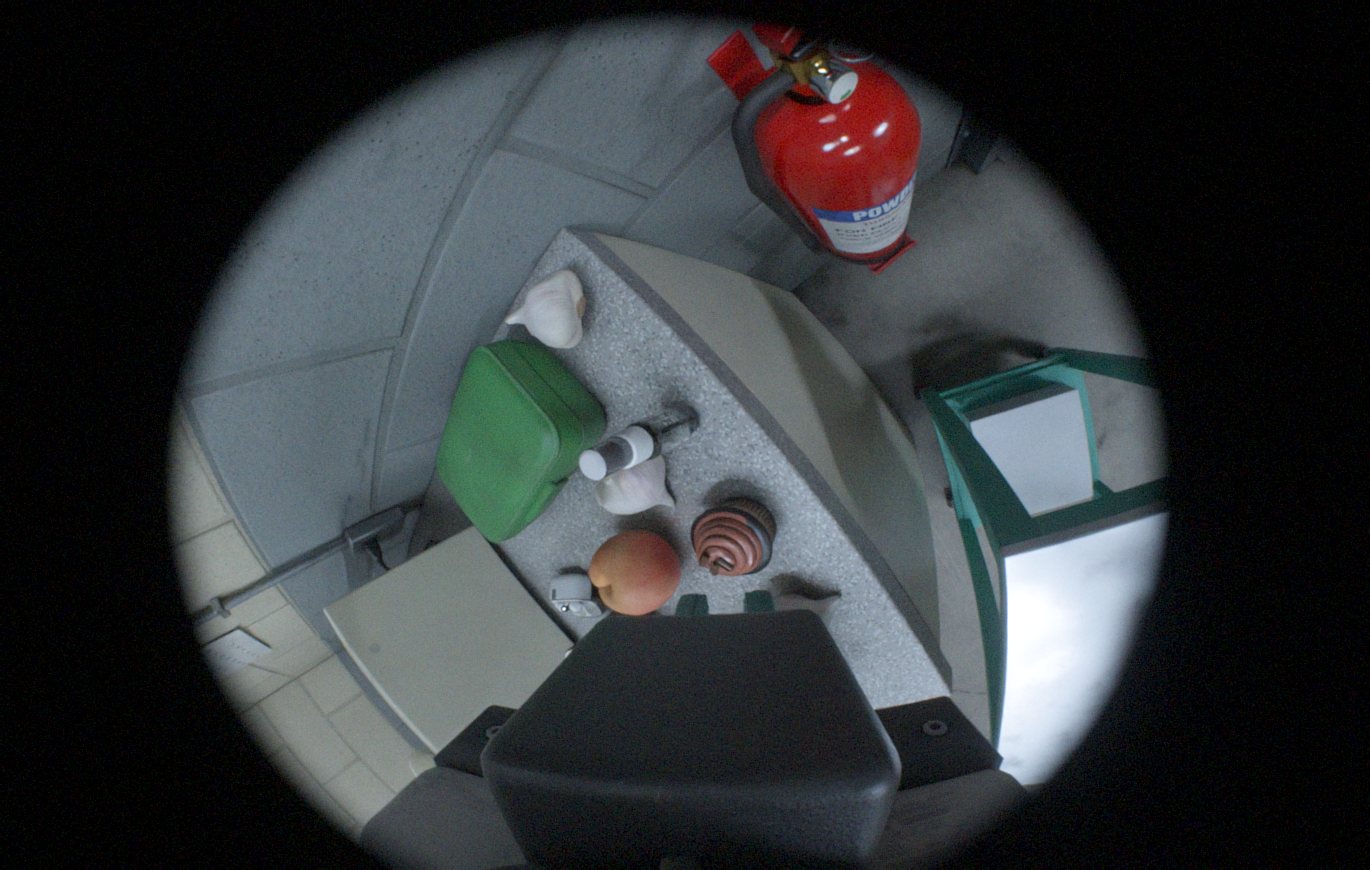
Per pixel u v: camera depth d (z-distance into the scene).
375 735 0.996
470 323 0.343
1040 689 0.210
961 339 0.827
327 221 0.141
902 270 0.835
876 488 0.414
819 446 0.354
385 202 0.161
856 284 0.917
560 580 0.455
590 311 0.318
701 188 0.356
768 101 0.147
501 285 0.324
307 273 0.160
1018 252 0.639
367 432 0.360
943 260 0.763
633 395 0.331
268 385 0.200
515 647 0.466
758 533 0.279
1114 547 0.156
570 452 0.318
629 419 0.342
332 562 0.534
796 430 0.336
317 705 0.913
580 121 0.191
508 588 0.509
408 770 0.989
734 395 0.291
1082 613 0.179
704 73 0.189
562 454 0.311
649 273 0.344
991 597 0.537
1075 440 0.530
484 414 0.323
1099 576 0.166
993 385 0.670
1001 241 0.652
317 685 0.956
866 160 0.182
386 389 0.332
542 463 0.311
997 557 0.235
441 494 0.583
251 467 0.239
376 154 0.127
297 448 0.280
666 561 0.334
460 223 0.222
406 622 0.391
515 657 0.457
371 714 1.036
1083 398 0.552
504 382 0.298
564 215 0.287
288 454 0.274
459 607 0.448
